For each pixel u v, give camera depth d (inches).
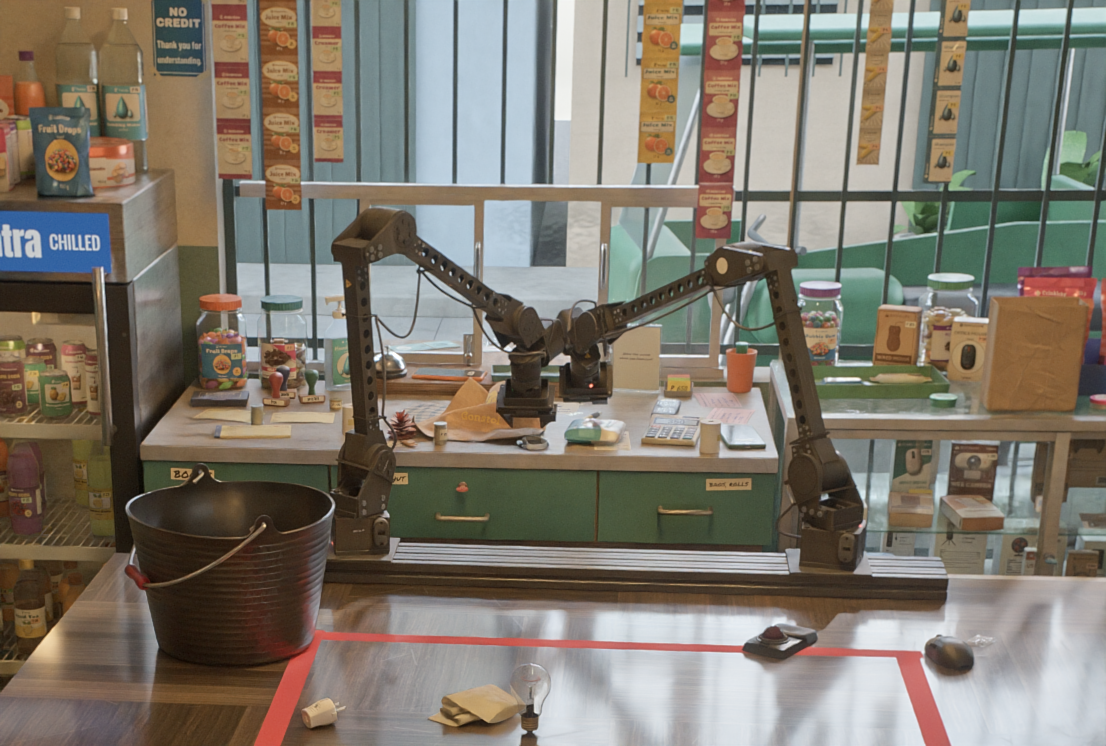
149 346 171.62
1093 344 176.63
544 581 147.16
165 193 176.35
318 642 137.02
